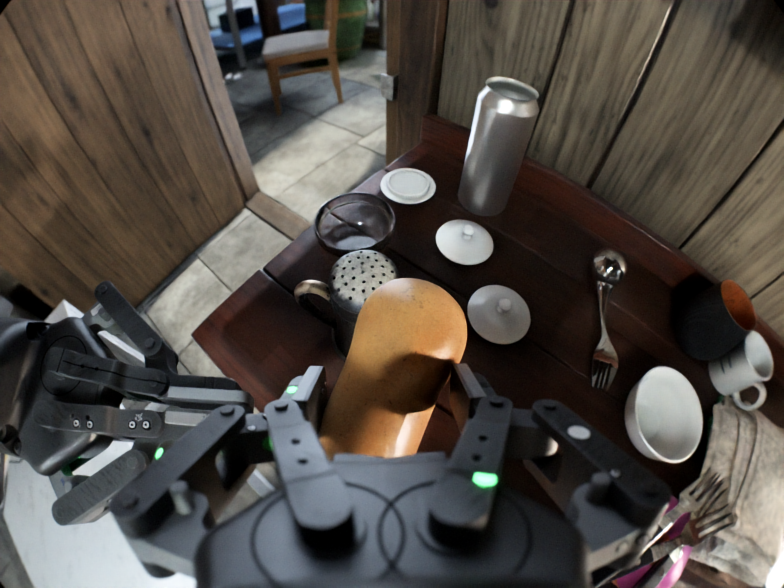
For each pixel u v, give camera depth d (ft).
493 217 1.349
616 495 0.199
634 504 0.178
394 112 1.770
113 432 0.339
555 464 0.320
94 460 1.120
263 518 0.191
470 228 1.180
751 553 0.462
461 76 1.360
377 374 0.443
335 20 4.933
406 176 1.337
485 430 0.275
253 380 0.978
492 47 1.155
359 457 0.275
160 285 4.079
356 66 7.820
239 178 4.483
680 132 0.881
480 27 1.111
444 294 0.512
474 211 1.312
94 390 0.363
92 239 2.834
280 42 5.312
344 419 0.422
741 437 0.702
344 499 0.185
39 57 1.360
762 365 0.809
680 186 1.019
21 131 1.578
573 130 1.208
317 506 0.178
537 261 1.235
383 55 8.346
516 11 0.967
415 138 1.754
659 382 0.878
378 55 8.344
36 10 1.073
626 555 0.178
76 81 1.806
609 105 1.019
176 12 2.265
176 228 3.870
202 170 3.748
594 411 0.932
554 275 1.202
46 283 2.483
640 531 0.171
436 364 0.470
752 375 0.765
